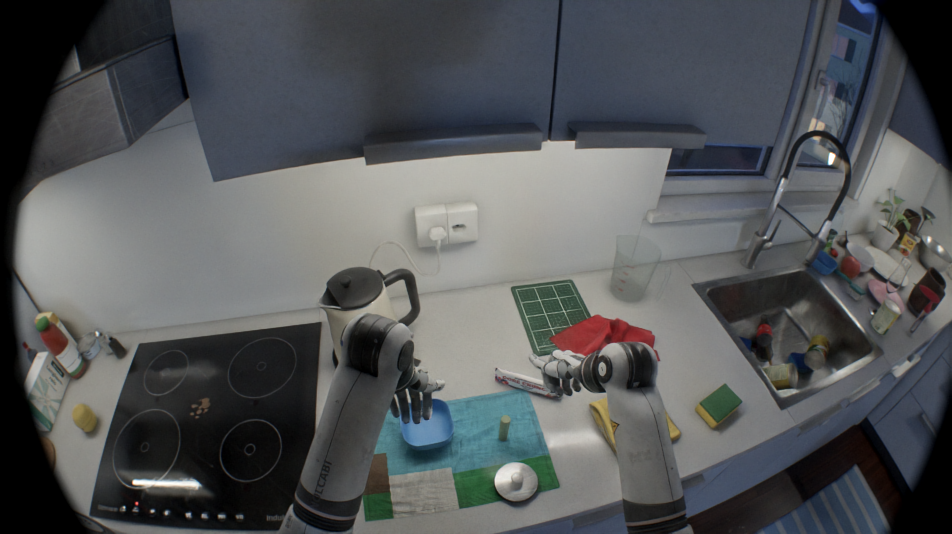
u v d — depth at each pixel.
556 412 0.810
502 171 0.891
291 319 0.985
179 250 0.809
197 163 0.698
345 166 0.799
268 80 0.365
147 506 0.557
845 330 1.029
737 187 1.166
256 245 0.861
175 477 0.622
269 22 0.325
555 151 0.885
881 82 0.945
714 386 0.848
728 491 1.164
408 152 0.430
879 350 0.893
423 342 0.946
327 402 0.417
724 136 0.536
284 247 0.885
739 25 0.419
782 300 1.281
